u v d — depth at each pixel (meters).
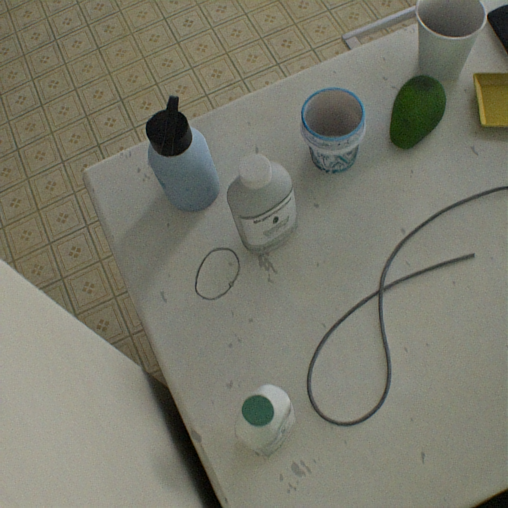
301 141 0.888
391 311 0.789
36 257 1.836
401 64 0.917
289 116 0.904
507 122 0.860
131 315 1.742
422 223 0.821
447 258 0.805
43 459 0.361
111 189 0.893
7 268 0.467
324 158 0.825
